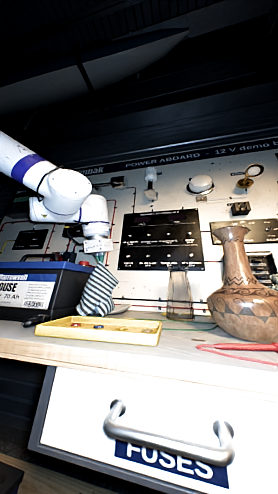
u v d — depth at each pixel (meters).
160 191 0.893
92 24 2.552
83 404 0.217
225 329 0.318
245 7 1.742
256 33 1.729
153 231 0.782
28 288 0.471
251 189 0.773
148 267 0.710
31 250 0.917
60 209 0.451
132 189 0.946
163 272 0.695
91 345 0.253
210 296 0.357
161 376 0.205
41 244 0.904
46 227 0.969
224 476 0.165
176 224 0.770
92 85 1.621
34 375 0.911
